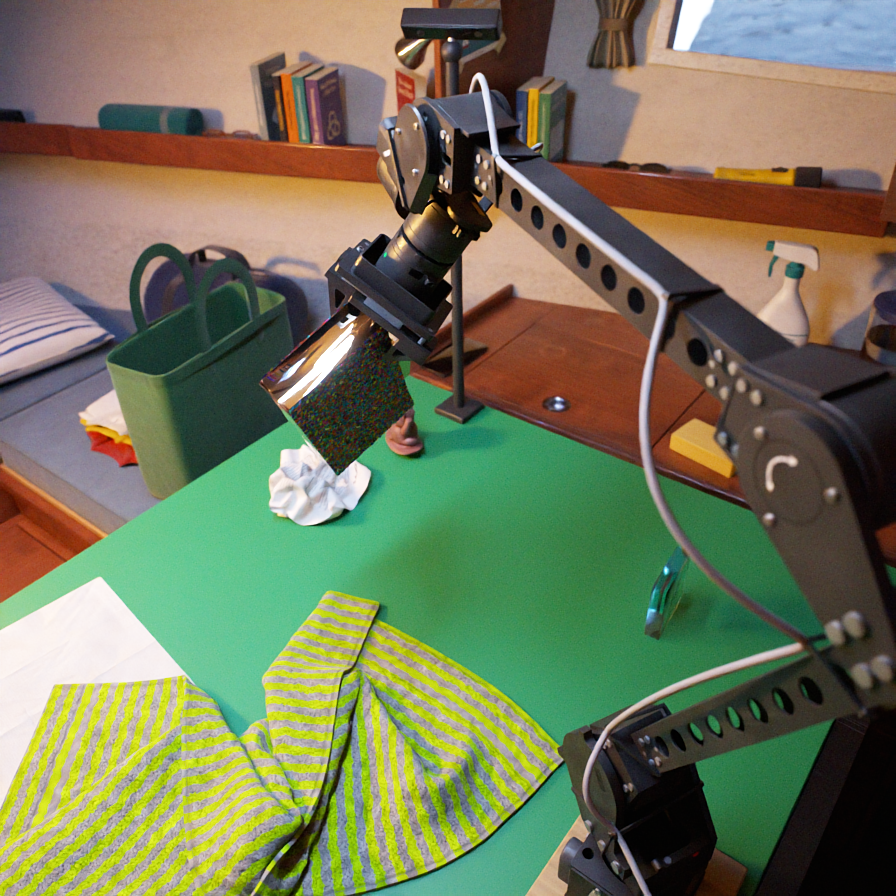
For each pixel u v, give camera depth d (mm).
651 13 1629
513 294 1966
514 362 1719
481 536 1129
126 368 1383
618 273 476
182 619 1024
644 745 614
